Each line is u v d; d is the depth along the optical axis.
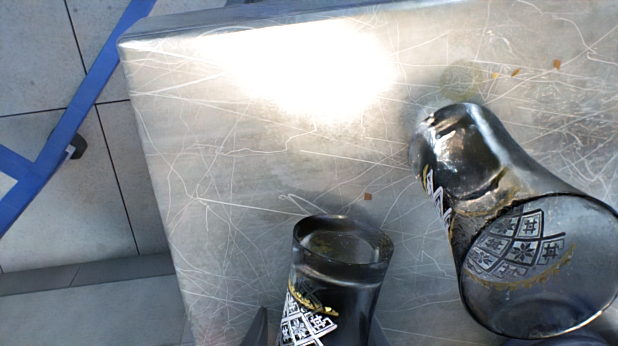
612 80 0.210
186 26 0.199
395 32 0.199
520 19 0.199
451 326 0.256
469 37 0.201
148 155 0.215
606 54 0.206
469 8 0.197
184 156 0.216
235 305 0.246
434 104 0.211
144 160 1.166
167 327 1.029
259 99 0.208
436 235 0.235
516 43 0.203
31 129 1.128
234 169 0.219
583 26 0.201
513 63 0.206
